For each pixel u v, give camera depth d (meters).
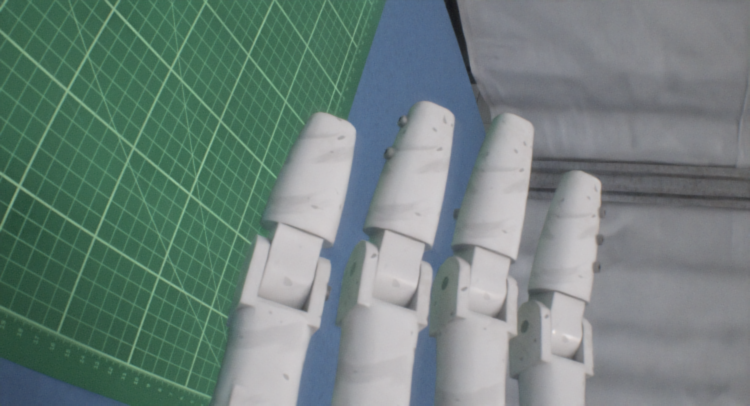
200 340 0.352
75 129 0.265
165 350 0.325
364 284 0.111
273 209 0.109
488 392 0.109
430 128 0.125
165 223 0.323
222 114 0.361
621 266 0.795
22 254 0.242
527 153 0.134
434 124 0.125
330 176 0.112
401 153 0.123
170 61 0.318
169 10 0.314
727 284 0.726
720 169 0.771
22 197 0.241
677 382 0.691
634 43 0.689
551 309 0.127
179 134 0.329
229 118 0.367
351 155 0.116
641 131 0.807
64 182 0.261
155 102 0.311
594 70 0.733
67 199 0.263
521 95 0.822
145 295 0.311
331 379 0.502
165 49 0.314
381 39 0.555
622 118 0.808
